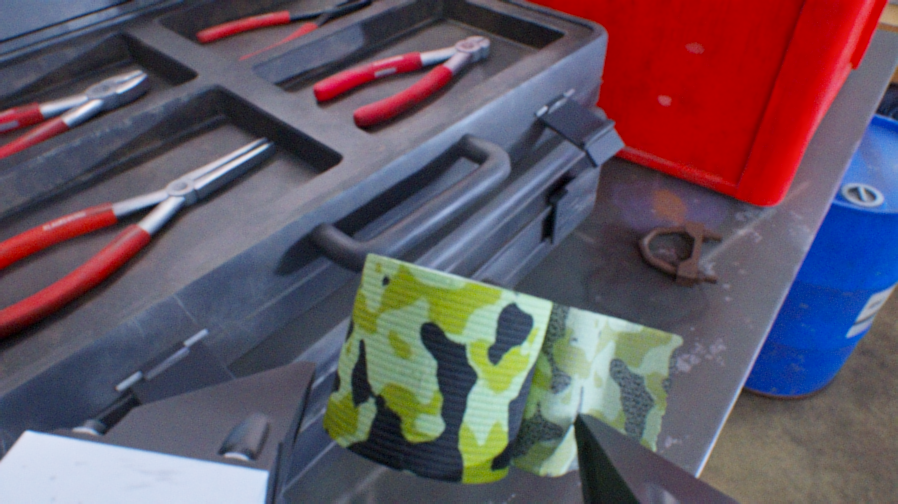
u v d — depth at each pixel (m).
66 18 0.533
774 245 0.594
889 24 1.636
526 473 0.432
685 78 0.602
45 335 0.287
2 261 0.354
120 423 0.121
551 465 0.184
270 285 0.344
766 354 1.427
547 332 0.186
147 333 0.297
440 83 0.492
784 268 0.571
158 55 0.508
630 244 0.600
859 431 1.439
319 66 0.526
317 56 0.520
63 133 0.416
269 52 0.498
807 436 1.434
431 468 0.154
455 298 0.155
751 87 0.569
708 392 0.476
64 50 0.514
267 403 0.144
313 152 0.410
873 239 1.154
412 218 0.352
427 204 0.360
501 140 0.452
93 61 0.533
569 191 0.507
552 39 0.526
